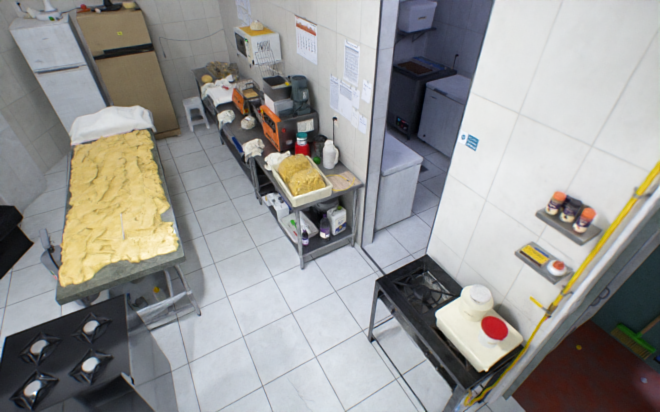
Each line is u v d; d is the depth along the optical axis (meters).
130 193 2.928
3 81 4.092
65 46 4.127
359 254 3.502
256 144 3.424
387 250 3.538
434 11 4.661
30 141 4.461
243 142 3.767
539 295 1.778
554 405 2.413
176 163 4.835
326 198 2.883
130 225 2.631
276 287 3.208
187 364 2.669
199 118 5.894
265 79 3.293
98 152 3.441
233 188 4.375
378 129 2.707
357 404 2.436
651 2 1.051
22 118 4.344
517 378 2.261
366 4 2.224
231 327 2.903
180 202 4.177
